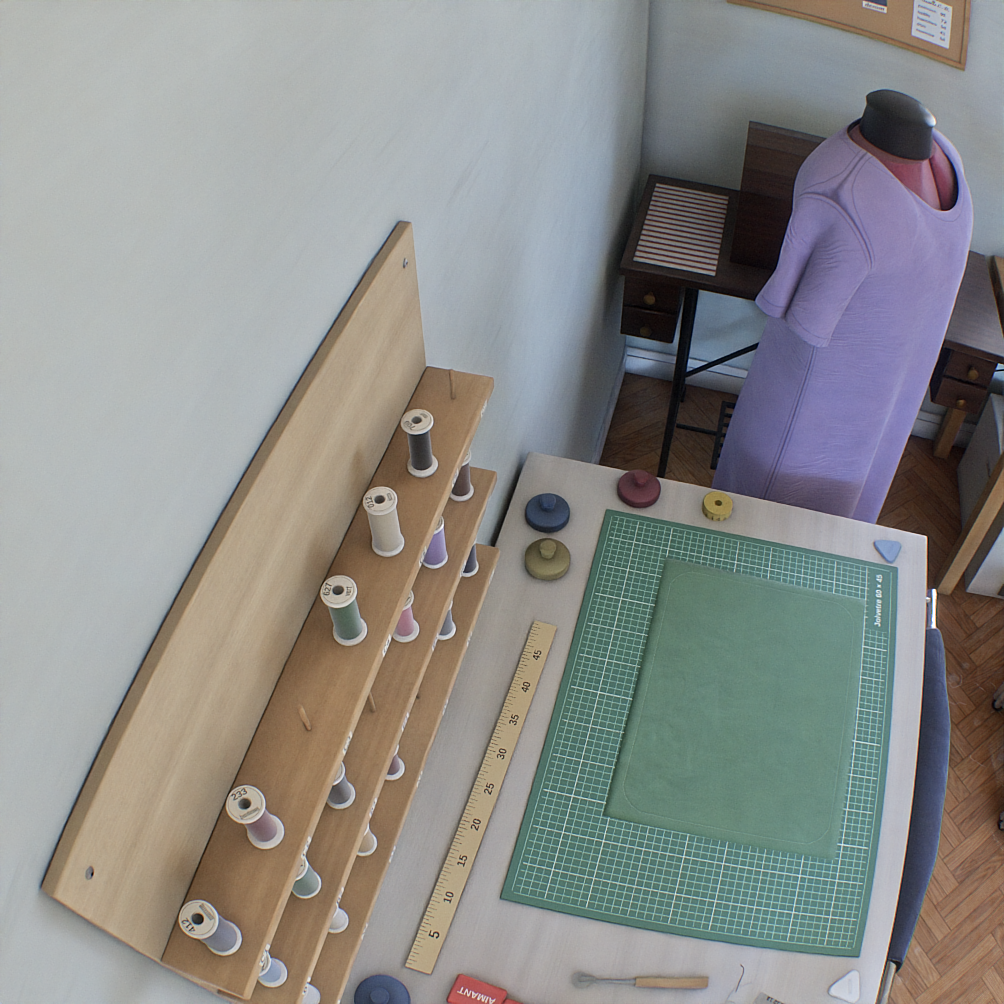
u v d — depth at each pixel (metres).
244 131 0.465
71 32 0.296
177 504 0.499
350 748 0.766
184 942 0.539
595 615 1.291
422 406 0.822
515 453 1.434
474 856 1.084
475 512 0.914
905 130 1.053
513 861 1.081
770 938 1.001
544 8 1.008
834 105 1.961
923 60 1.751
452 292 0.924
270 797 0.606
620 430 2.720
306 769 0.618
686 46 1.969
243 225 0.496
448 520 0.909
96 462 0.414
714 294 2.545
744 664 1.234
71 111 0.321
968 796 1.978
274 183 0.517
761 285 1.948
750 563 1.335
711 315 2.607
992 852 1.876
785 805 1.106
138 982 0.525
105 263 0.382
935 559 2.410
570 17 1.153
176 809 0.534
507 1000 0.962
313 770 0.618
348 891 0.814
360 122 0.609
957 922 1.777
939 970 1.707
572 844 1.092
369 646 0.677
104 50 0.324
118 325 0.405
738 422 1.519
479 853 1.092
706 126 2.135
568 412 1.899
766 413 1.435
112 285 0.392
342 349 0.651
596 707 1.205
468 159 0.871
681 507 1.405
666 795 1.125
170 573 0.506
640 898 1.045
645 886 1.054
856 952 0.976
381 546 0.718
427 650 0.823
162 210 0.414
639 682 1.223
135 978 0.521
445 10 0.701
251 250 0.513
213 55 0.409
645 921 1.027
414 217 0.765
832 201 1.076
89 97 0.329
